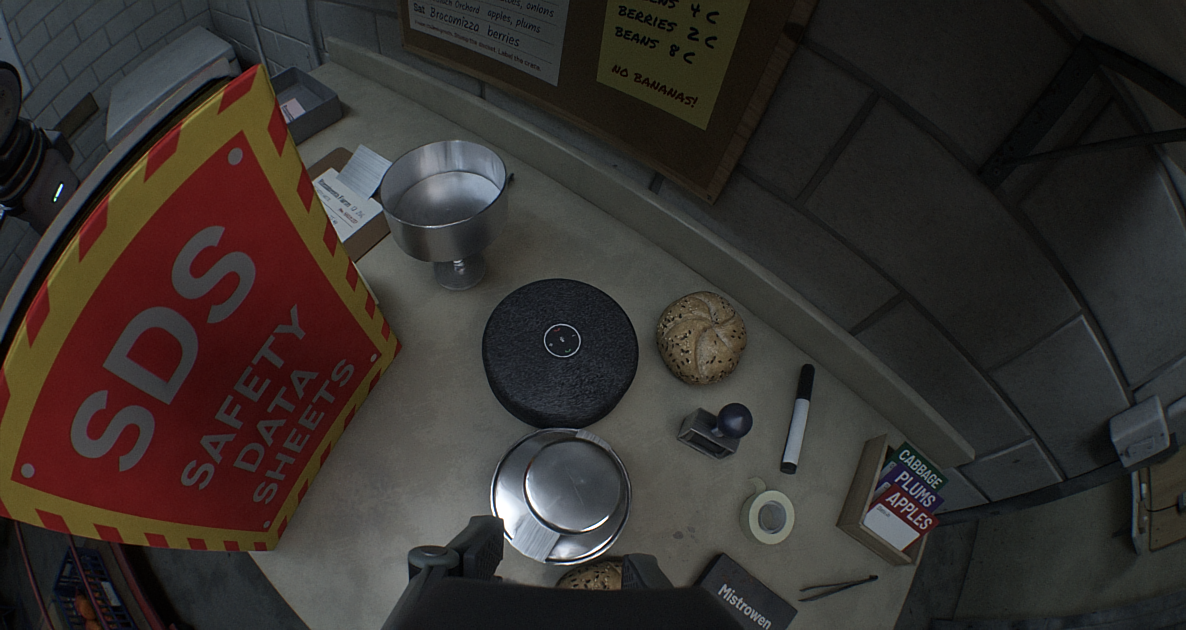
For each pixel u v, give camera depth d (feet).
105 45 1.735
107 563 1.518
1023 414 0.931
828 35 0.734
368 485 1.027
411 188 1.167
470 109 1.698
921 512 1.032
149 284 0.339
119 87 2.265
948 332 1.051
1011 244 0.711
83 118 2.043
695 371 1.259
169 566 2.284
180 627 1.813
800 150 1.030
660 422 1.279
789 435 1.293
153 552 2.264
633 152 1.373
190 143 0.324
